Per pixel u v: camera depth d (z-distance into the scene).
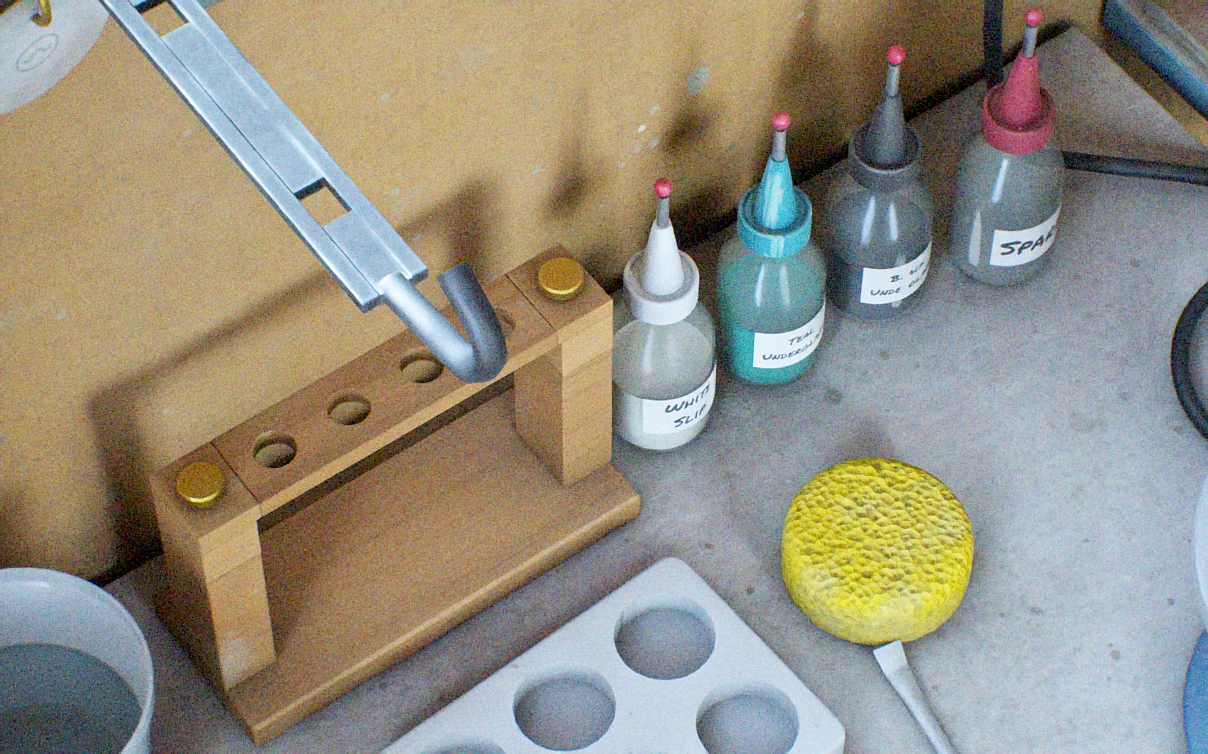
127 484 1.248
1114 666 1.252
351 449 1.170
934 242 1.366
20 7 0.975
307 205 1.198
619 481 1.282
